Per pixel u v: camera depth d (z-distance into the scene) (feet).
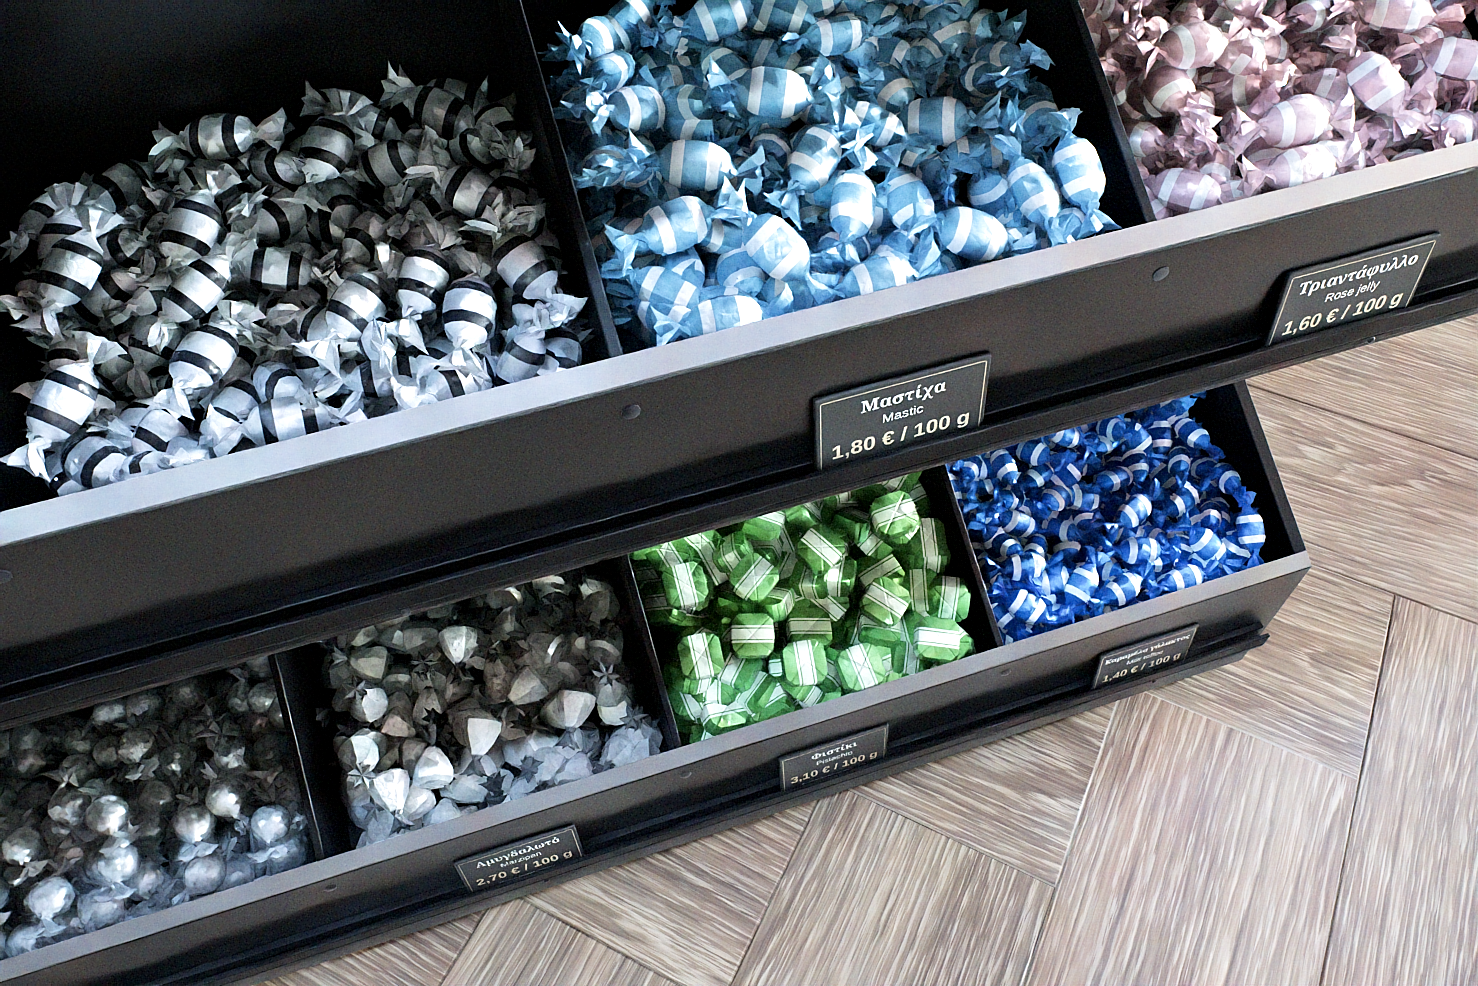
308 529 1.299
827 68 1.448
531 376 1.342
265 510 1.251
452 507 1.350
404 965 2.453
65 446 1.266
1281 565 2.420
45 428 1.227
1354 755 2.687
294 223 1.449
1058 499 2.480
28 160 1.466
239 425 1.276
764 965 2.438
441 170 1.392
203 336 1.272
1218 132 1.660
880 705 2.272
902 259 1.355
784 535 2.423
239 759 2.181
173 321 1.286
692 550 2.378
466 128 1.505
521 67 1.412
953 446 1.519
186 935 2.080
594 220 1.467
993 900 2.508
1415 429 3.259
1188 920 2.474
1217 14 1.607
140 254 1.421
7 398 1.315
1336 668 2.821
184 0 1.373
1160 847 2.569
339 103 1.432
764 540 2.382
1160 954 2.434
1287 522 2.439
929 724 2.447
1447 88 1.588
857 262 1.369
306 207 1.459
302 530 1.297
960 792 2.654
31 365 1.406
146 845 2.195
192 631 1.357
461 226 1.415
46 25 1.346
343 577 1.390
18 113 1.416
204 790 2.189
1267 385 3.369
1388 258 1.552
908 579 2.399
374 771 2.303
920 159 1.503
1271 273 1.510
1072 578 2.380
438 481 1.305
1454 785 2.639
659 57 1.556
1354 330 1.615
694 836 2.533
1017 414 1.554
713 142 1.471
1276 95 1.496
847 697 2.255
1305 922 2.466
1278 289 1.546
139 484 1.194
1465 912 2.472
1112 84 1.546
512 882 2.288
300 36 1.452
